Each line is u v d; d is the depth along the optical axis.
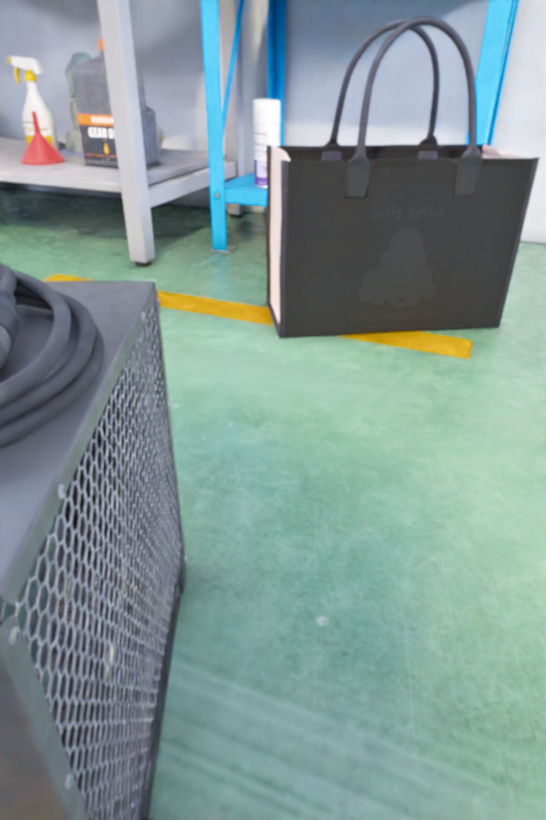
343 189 0.903
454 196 0.936
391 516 0.633
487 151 1.056
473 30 1.416
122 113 1.193
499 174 0.929
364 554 0.584
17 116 2.018
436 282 1.014
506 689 0.460
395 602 0.533
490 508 0.647
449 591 0.545
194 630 0.504
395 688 0.460
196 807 0.384
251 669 0.472
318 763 0.410
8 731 0.189
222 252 1.486
